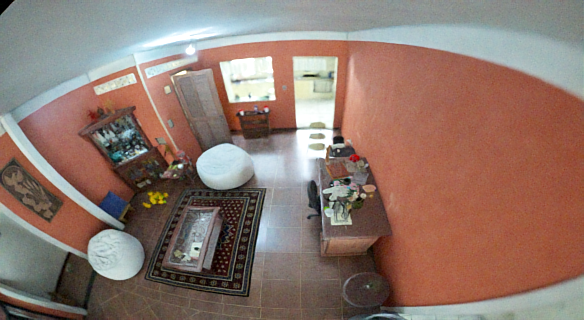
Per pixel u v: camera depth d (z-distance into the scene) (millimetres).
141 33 624
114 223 2245
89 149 1958
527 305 291
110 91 1887
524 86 401
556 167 343
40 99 926
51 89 1037
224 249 2310
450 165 954
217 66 3280
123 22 326
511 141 534
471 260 703
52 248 1473
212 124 3335
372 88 2129
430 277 1006
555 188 346
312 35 2827
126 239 1899
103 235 1818
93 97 1820
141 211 2738
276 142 4276
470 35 535
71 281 1419
